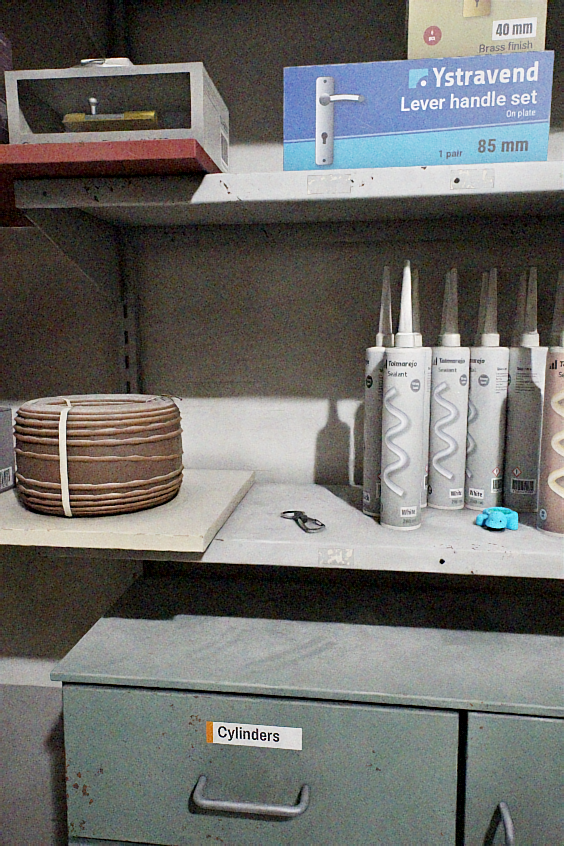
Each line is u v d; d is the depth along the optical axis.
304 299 0.950
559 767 0.665
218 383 0.985
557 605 0.902
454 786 0.682
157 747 0.721
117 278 0.949
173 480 0.774
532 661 0.746
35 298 1.003
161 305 0.979
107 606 1.060
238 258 0.955
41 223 0.723
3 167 0.636
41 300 1.002
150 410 0.731
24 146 0.620
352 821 0.703
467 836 0.688
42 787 1.123
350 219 0.891
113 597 1.057
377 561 0.683
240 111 0.926
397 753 0.685
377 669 0.726
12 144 0.621
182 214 0.856
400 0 0.879
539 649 0.775
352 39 0.894
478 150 0.633
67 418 0.691
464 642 0.791
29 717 1.107
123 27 0.912
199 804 0.682
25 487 0.729
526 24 0.623
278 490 0.926
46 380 1.020
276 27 0.904
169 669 0.726
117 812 0.739
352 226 0.907
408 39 0.640
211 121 0.678
